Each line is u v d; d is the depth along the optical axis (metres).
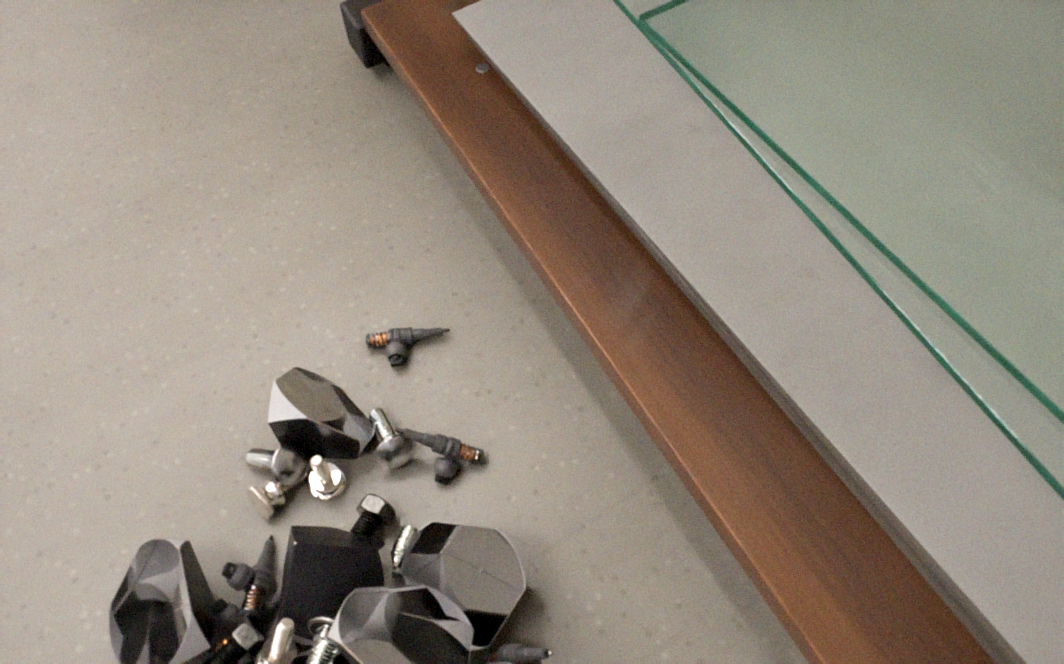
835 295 0.464
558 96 0.556
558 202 0.540
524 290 0.588
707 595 0.473
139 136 0.687
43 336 0.587
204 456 0.533
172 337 0.582
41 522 0.515
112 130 0.692
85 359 0.576
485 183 0.552
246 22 0.756
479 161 0.562
